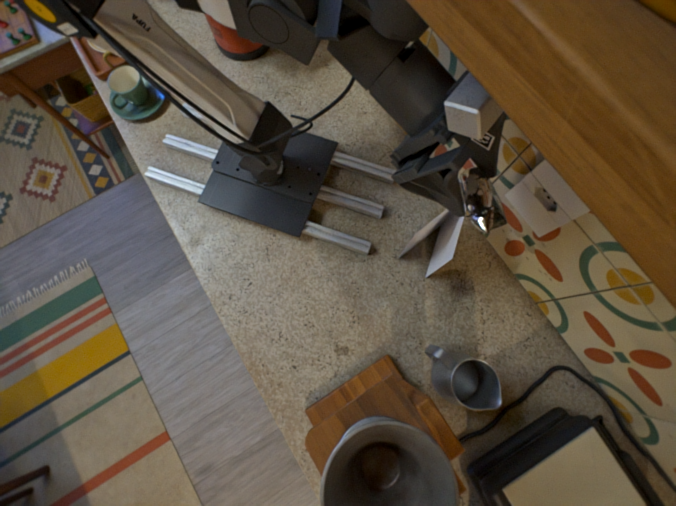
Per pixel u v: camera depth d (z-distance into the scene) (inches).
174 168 26.01
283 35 10.21
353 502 13.17
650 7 2.83
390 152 26.17
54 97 68.24
